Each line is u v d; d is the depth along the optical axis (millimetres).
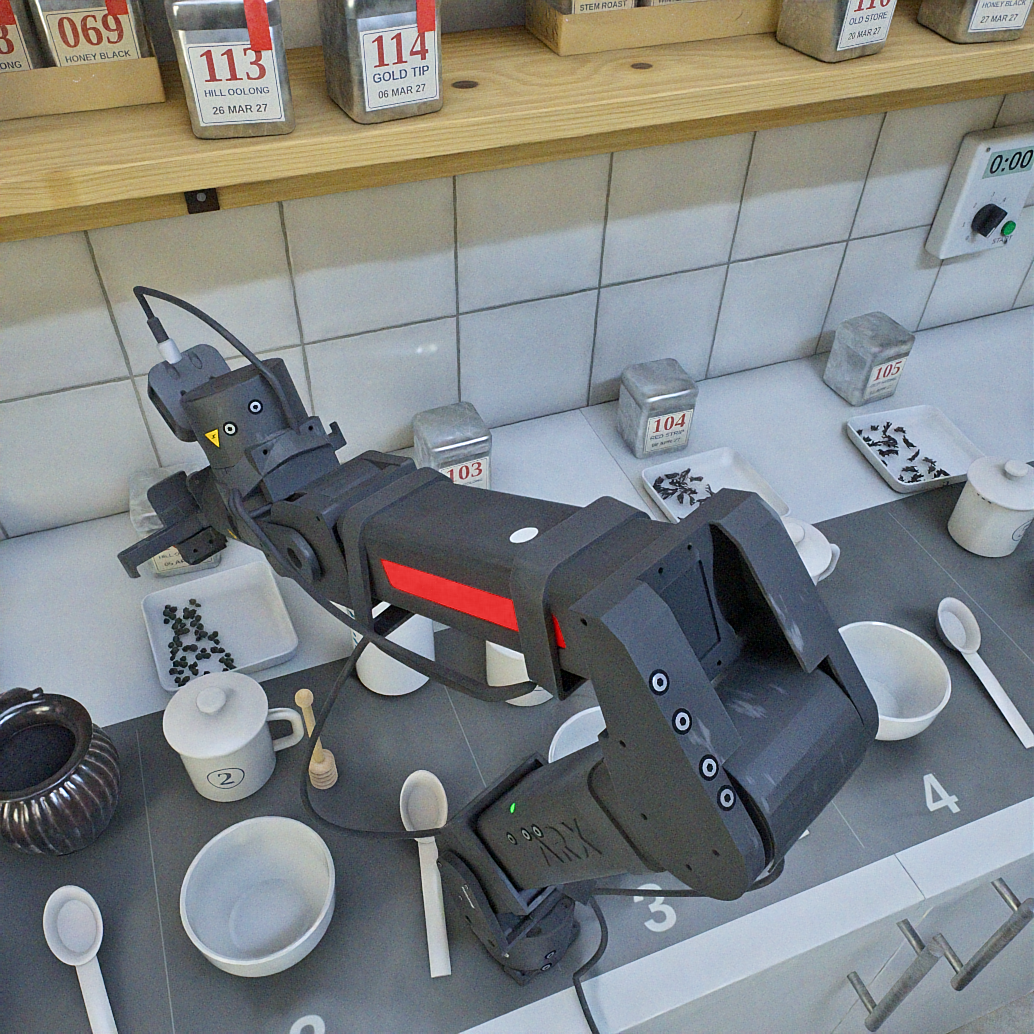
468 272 874
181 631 793
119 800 695
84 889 647
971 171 985
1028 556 895
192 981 606
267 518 510
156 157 558
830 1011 907
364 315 864
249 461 508
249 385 505
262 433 513
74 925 620
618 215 893
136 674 777
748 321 1050
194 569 855
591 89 650
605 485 955
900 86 717
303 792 533
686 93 654
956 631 816
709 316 1023
